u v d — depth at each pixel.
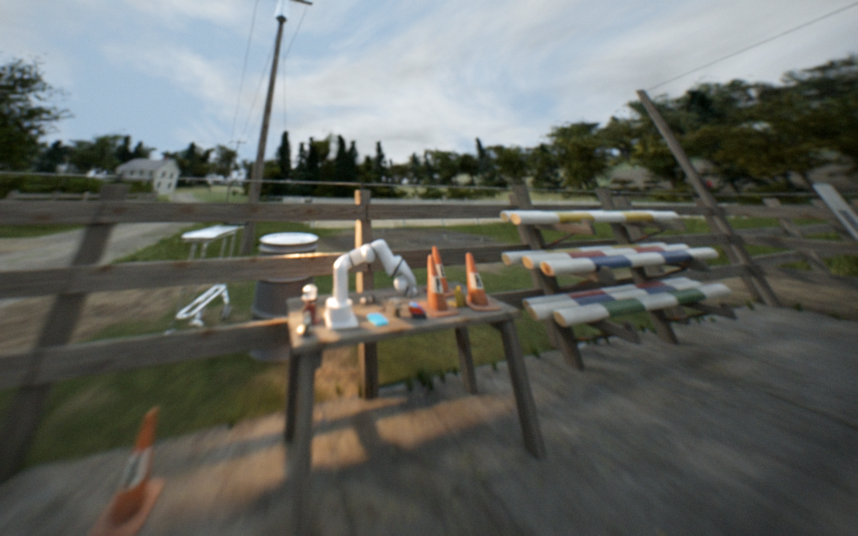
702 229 10.296
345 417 1.393
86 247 1.432
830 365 1.902
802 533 0.928
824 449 1.248
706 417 1.425
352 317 1.305
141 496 0.974
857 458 1.206
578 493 1.045
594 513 0.979
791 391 1.632
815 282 2.795
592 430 1.334
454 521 0.949
